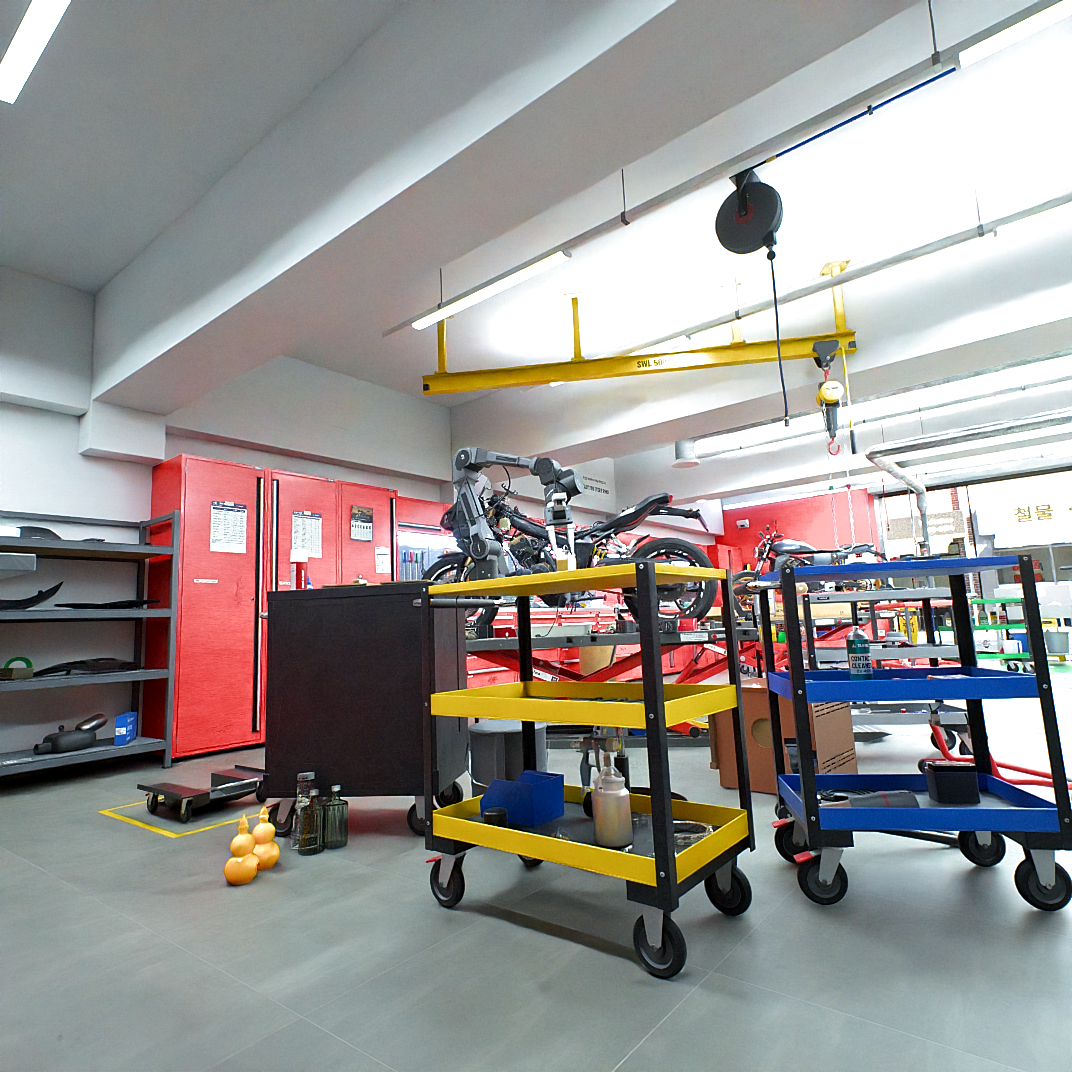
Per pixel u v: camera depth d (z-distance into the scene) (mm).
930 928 1596
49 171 3338
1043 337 4062
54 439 4368
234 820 2825
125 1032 1324
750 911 1719
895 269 4376
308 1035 1276
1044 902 1665
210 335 3525
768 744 2866
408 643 2525
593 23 1934
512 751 2425
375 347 5464
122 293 4173
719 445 8456
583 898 1842
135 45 2666
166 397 4376
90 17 2547
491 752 2433
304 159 2907
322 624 2585
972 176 3686
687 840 1640
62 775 4070
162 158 3271
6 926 1870
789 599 1810
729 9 1794
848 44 2802
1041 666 1701
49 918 1905
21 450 4226
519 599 2273
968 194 3841
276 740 2550
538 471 1890
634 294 4781
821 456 7657
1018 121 3297
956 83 3040
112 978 1540
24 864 2402
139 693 4567
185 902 1961
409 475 6534
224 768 4010
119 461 4647
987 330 4028
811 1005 1300
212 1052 1242
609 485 9279
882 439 7270
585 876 2002
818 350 4437
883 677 2112
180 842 2555
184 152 3236
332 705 2536
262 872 2175
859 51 2839
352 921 1767
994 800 1925
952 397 6891
